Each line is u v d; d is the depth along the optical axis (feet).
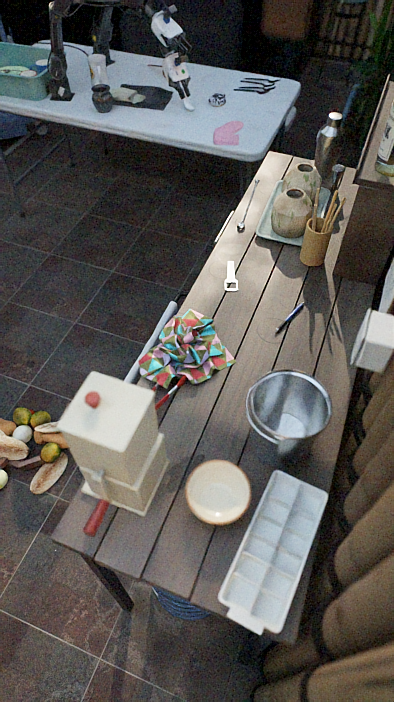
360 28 13.219
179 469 3.151
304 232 4.622
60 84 6.995
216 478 3.054
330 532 2.997
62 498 5.856
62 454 6.168
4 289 8.097
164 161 10.589
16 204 9.592
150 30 6.679
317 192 3.992
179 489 3.070
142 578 2.741
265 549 2.828
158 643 4.914
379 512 1.904
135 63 8.021
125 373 7.021
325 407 2.952
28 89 7.007
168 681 4.714
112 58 8.147
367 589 1.725
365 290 4.187
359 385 3.772
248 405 3.459
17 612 5.087
